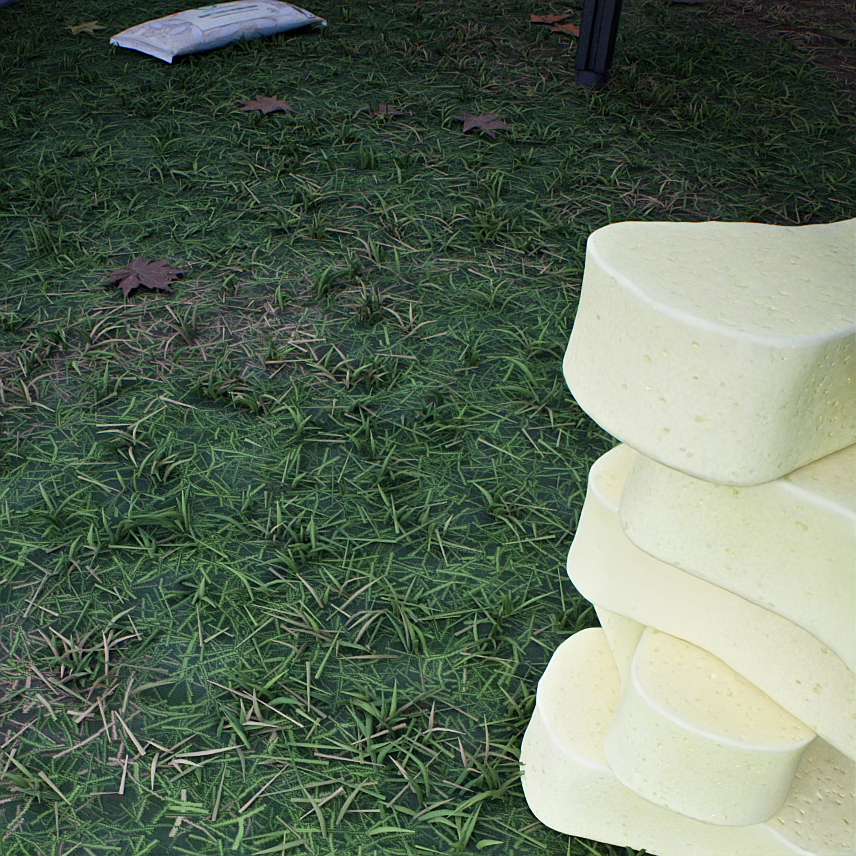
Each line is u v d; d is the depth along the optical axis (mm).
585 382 373
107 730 571
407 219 1001
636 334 340
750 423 333
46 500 708
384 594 642
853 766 491
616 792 499
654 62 1414
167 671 599
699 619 451
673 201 1054
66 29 1519
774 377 320
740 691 445
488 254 962
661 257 349
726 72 1386
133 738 569
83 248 970
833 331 318
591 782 499
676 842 510
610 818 513
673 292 332
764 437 336
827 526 357
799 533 366
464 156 1121
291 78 1326
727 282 338
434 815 537
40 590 641
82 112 1242
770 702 441
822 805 475
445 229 999
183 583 652
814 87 1357
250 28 1429
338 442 755
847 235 369
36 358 817
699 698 443
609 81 1339
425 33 1477
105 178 1093
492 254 963
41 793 545
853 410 354
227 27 1409
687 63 1402
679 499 389
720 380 327
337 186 1061
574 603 631
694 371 331
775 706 440
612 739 481
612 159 1144
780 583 382
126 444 754
